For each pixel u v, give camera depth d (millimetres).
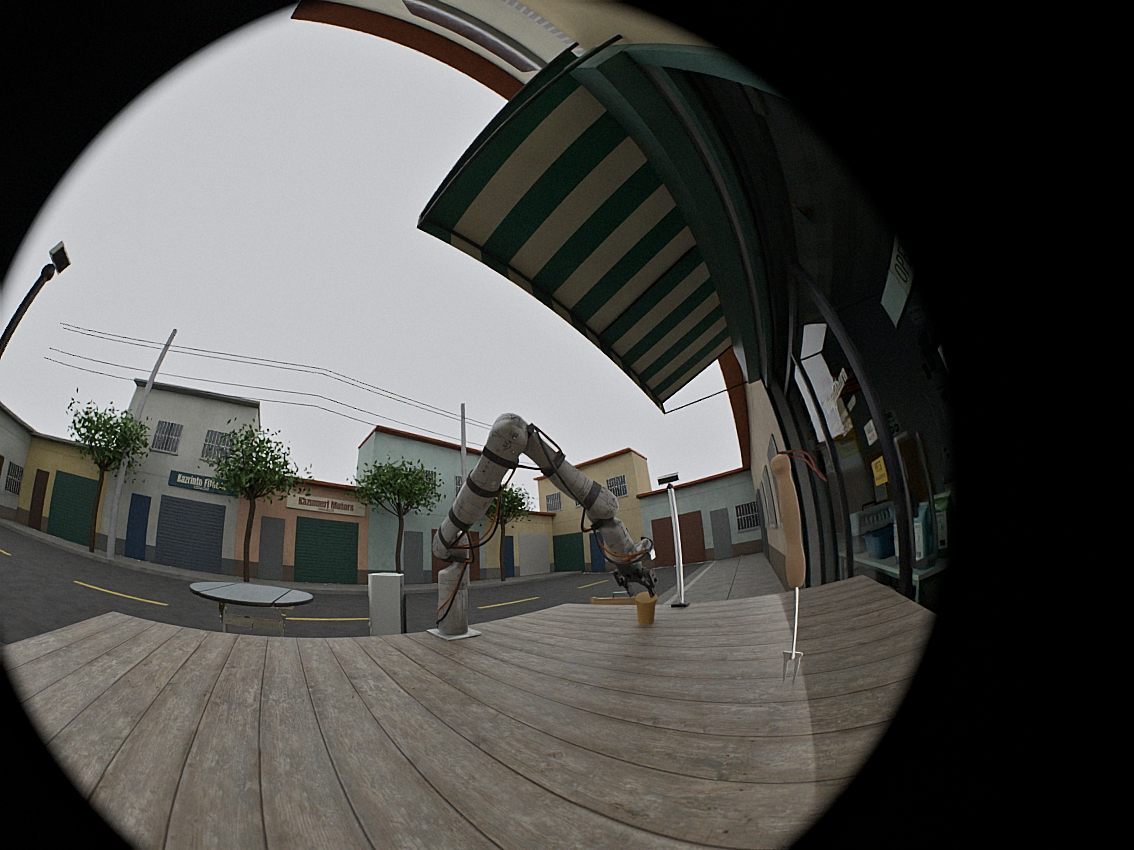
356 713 318
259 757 163
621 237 1212
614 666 451
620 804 116
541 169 882
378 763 208
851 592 231
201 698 226
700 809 69
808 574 1172
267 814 90
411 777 190
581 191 980
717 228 705
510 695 397
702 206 634
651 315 1741
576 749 221
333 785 157
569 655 565
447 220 1107
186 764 98
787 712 111
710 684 263
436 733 285
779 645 259
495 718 323
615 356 2047
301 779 153
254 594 1501
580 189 970
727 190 457
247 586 1775
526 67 744
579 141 722
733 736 135
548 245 1279
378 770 196
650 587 676
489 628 907
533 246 1282
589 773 173
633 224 1125
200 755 122
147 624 380
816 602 316
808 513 1253
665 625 632
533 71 784
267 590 1766
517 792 164
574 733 256
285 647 554
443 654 637
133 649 246
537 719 308
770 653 254
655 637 559
